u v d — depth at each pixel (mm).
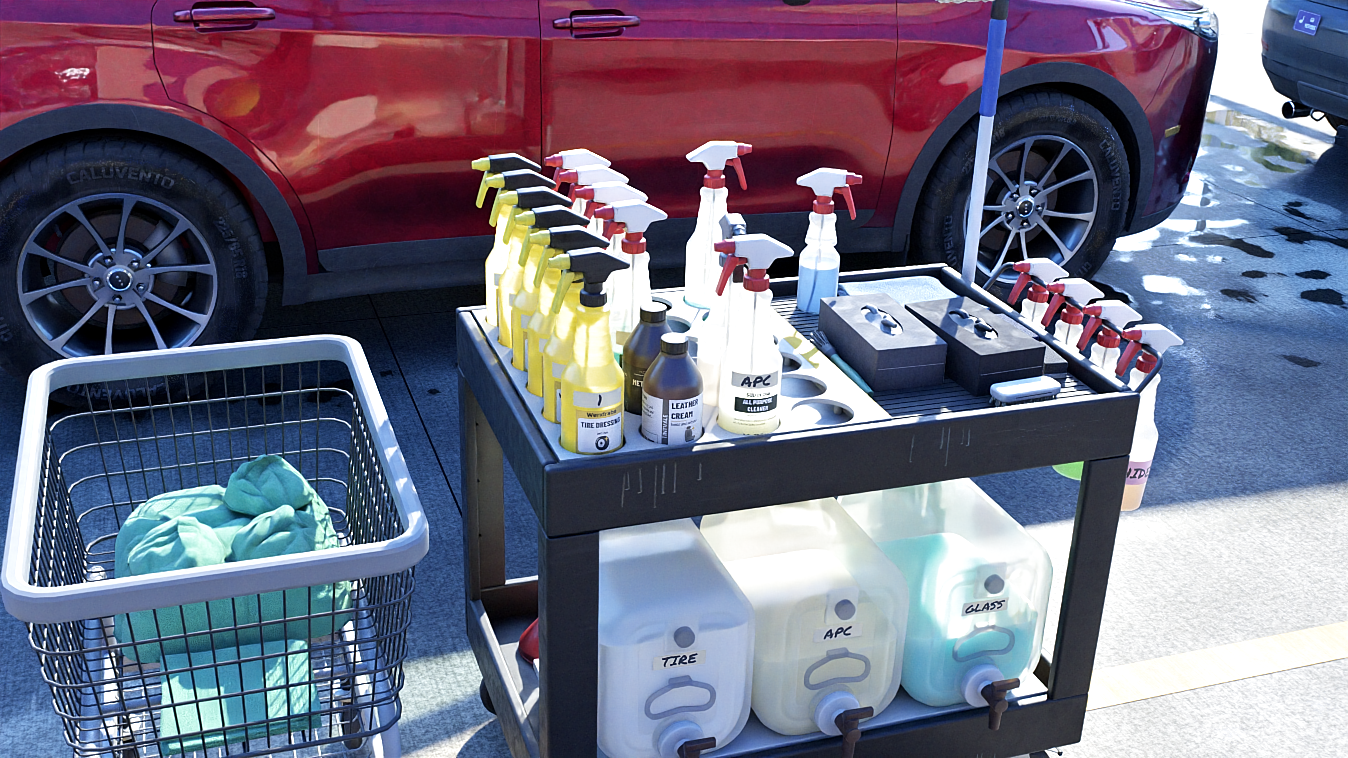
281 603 2081
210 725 1892
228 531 2175
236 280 3844
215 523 2209
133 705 1982
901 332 2304
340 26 3702
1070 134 4527
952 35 4274
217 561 2075
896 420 2102
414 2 3752
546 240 1970
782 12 4087
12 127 3521
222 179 3800
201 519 2208
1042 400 2219
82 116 3559
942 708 2379
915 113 4321
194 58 3612
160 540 2069
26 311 3711
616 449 1990
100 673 2042
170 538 2073
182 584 1699
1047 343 2407
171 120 3629
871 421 2098
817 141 4267
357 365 2272
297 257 3889
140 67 3577
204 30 3607
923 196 4496
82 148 3607
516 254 2261
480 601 2632
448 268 4084
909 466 2120
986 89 2569
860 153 4329
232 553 2134
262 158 3744
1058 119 4479
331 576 1759
